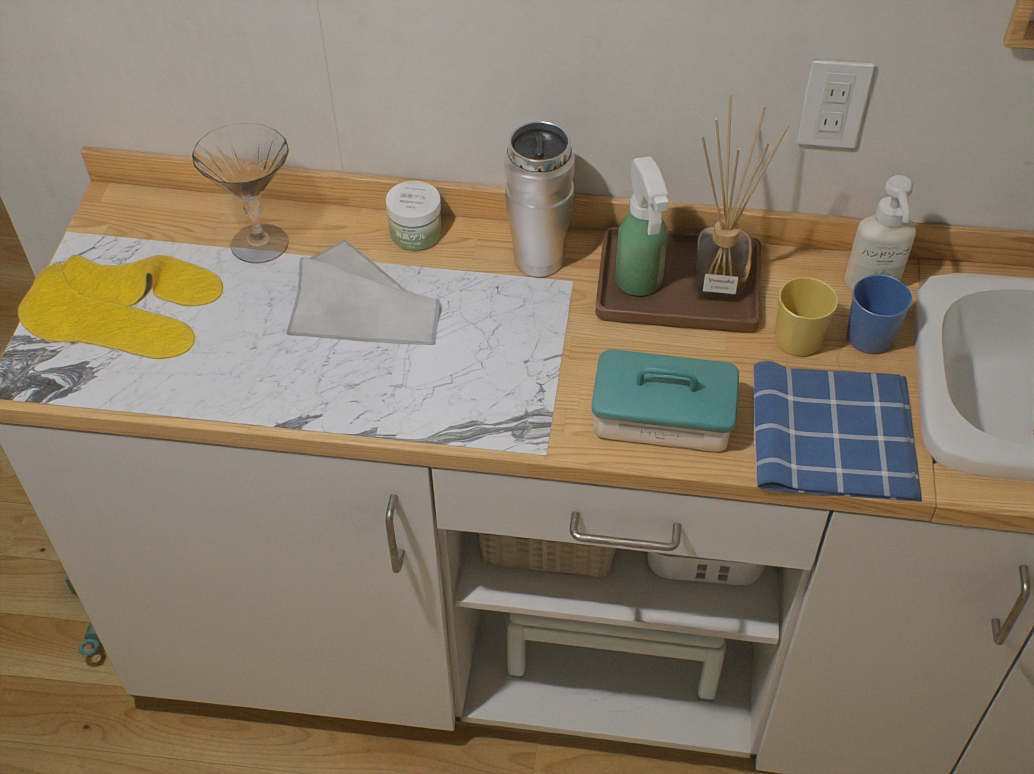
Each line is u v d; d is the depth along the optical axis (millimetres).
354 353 1607
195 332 1628
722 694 2104
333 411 1551
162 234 1737
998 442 1489
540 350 1610
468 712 2084
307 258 1680
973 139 1577
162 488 1649
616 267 1653
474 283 1681
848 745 1935
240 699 2085
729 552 1596
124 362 1598
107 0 1588
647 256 1603
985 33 1468
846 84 1529
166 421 1543
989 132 1567
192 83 1666
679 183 1684
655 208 1506
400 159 1715
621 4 1496
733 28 1501
